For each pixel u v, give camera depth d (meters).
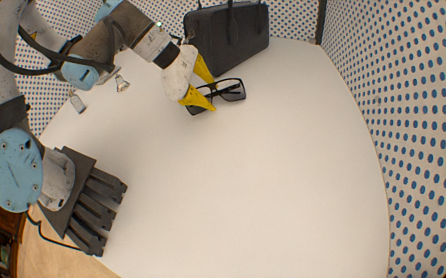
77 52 0.128
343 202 0.205
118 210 0.232
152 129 0.348
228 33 0.379
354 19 0.281
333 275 0.135
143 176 0.274
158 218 0.224
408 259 0.065
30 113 0.351
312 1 0.479
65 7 0.341
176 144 0.315
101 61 0.160
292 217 0.208
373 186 0.207
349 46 0.353
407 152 0.148
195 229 0.212
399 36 0.129
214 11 0.312
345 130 0.296
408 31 0.098
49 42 0.118
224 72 0.460
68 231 0.160
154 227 0.215
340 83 0.409
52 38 0.120
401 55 0.142
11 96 0.052
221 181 0.259
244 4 0.390
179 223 0.219
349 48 0.355
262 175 0.258
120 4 0.155
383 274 0.097
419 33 0.072
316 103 0.355
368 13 0.205
